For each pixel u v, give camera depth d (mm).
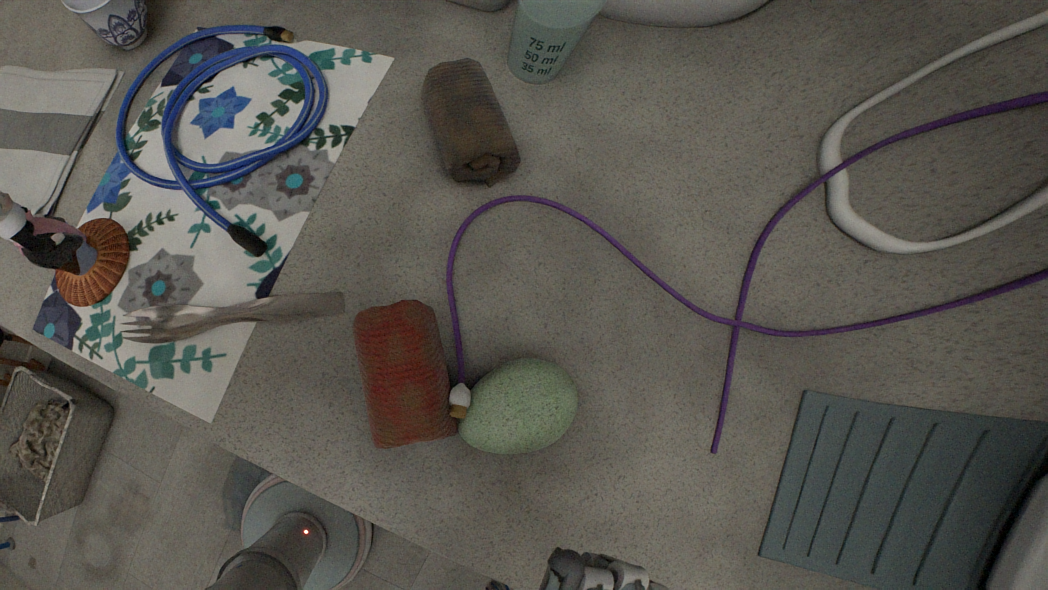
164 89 309
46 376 1179
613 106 245
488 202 260
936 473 208
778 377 225
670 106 237
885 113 218
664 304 241
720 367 233
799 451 219
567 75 251
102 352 312
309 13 287
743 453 229
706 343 235
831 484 215
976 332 209
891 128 217
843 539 215
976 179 211
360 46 279
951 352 210
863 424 212
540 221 257
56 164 322
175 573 1270
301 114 278
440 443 269
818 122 222
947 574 208
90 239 298
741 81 230
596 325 251
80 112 321
